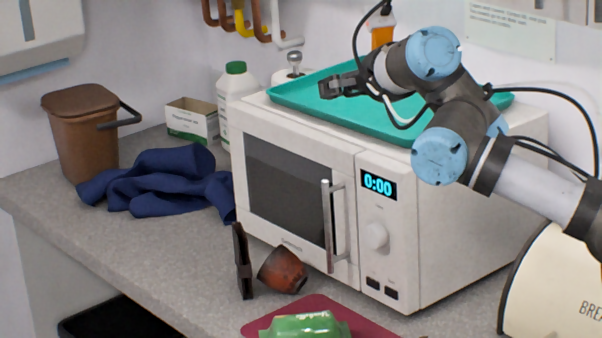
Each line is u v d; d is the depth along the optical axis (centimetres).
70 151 234.8
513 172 121.9
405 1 215.3
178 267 203.3
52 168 249.7
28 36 229.8
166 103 271.5
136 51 261.9
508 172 121.9
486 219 186.0
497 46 199.6
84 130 232.5
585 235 120.5
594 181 122.0
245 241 187.3
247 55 263.5
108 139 236.4
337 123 188.6
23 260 254.0
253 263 202.9
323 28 237.8
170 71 269.7
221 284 196.6
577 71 187.4
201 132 255.4
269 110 198.3
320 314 172.8
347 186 181.7
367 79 141.5
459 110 127.1
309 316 172.4
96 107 231.5
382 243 176.7
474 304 184.7
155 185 223.9
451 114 126.0
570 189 121.2
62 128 233.0
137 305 276.0
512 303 172.7
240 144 203.3
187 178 232.4
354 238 184.7
